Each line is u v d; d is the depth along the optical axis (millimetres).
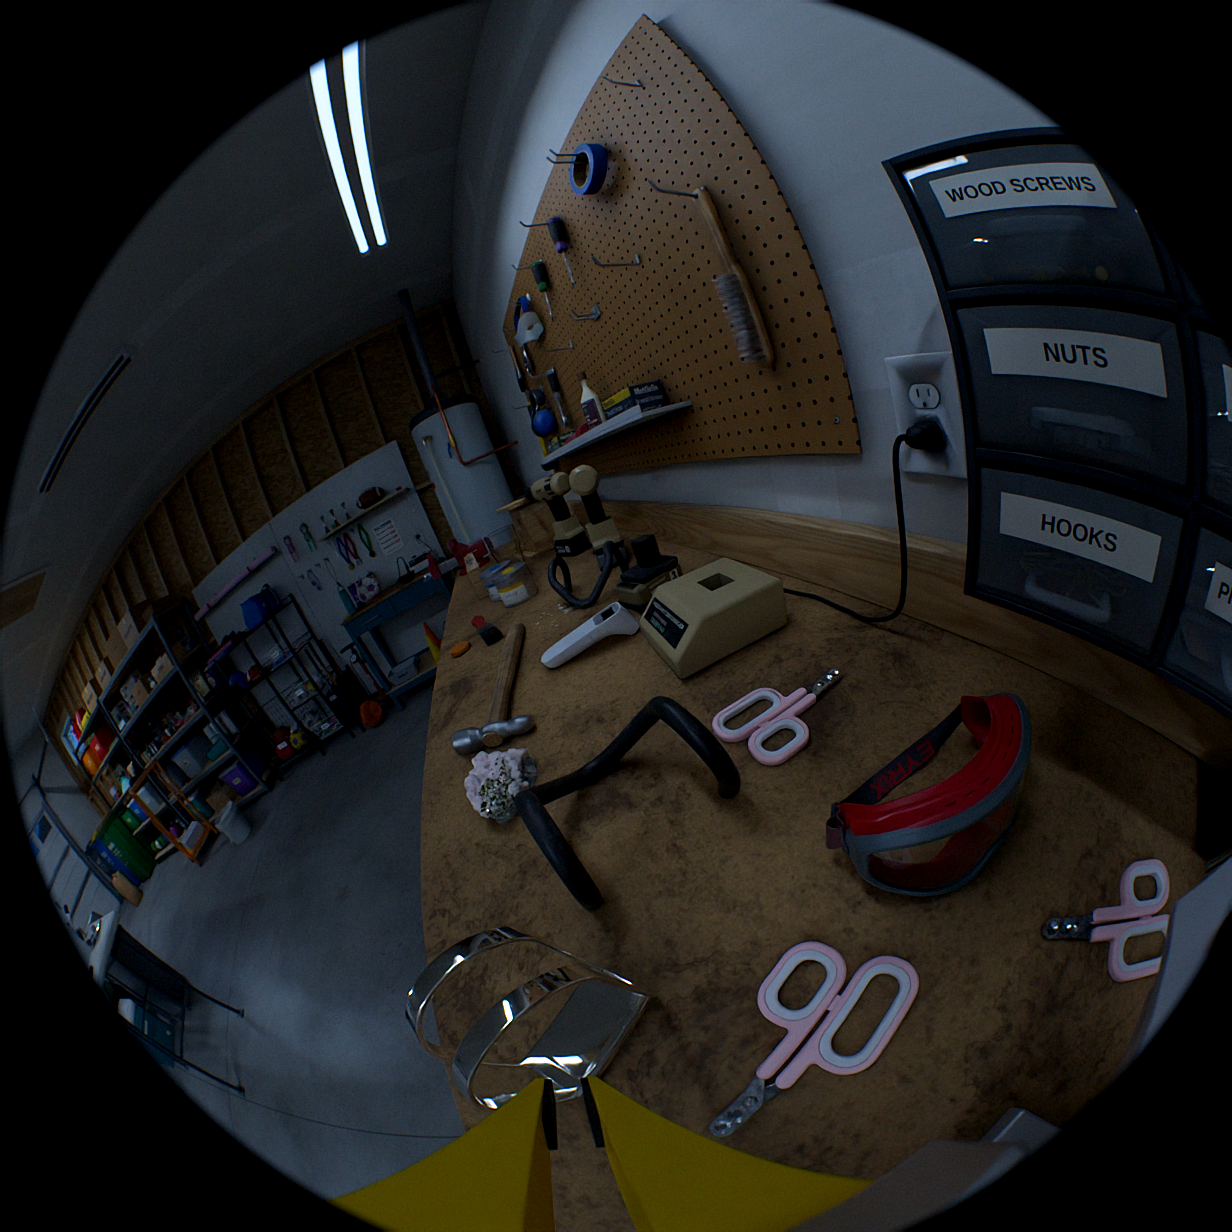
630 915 200
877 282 206
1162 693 83
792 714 301
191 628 1751
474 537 2326
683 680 404
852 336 272
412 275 1449
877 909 150
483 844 281
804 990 126
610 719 386
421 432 1956
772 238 239
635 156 244
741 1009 128
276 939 807
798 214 207
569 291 637
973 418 125
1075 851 95
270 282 638
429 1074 435
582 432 847
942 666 282
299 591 2266
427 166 561
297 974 665
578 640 495
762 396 410
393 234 946
